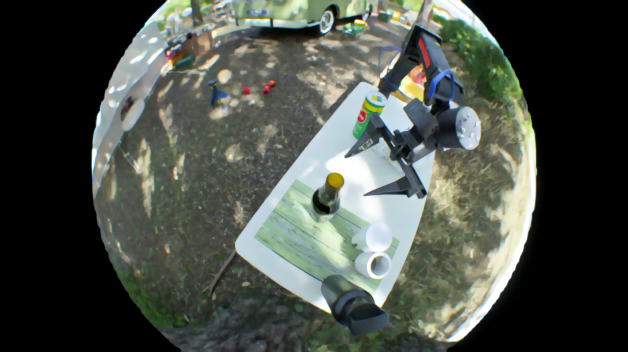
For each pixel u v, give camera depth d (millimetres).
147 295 548
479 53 1013
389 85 584
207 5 4785
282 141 1393
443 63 226
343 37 2632
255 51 2161
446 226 984
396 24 4343
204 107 1541
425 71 262
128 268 631
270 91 1680
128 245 769
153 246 866
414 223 464
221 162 1267
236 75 1827
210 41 2185
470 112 156
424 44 255
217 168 1241
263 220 445
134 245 801
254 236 422
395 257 416
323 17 2181
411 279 883
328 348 660
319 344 680
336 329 763
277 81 1765
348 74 1935
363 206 482
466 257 802
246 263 952
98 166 735
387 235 312
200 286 821
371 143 297
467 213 946
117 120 1058
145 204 1008
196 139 1354
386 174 535
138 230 884
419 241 1007
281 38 2438
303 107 1590
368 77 1946
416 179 239
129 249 753
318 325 791
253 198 1160
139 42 947
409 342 539
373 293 367
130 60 916
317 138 580
